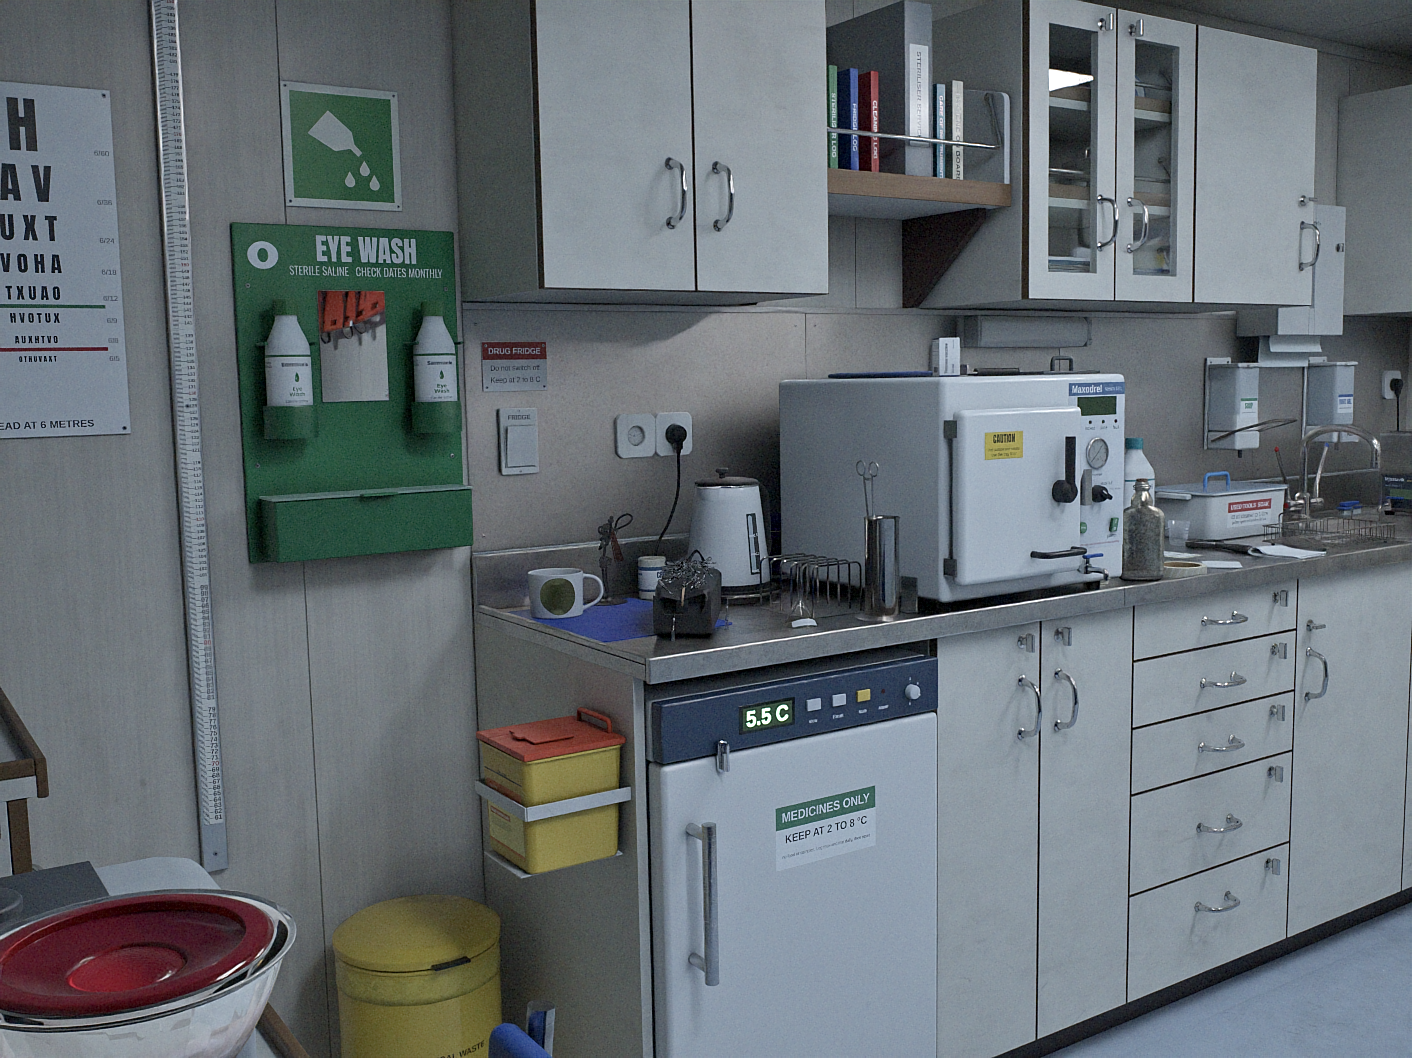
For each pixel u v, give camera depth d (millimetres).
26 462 2021
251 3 2144
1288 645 2811
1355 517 3650
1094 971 2554
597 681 2056
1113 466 2475
